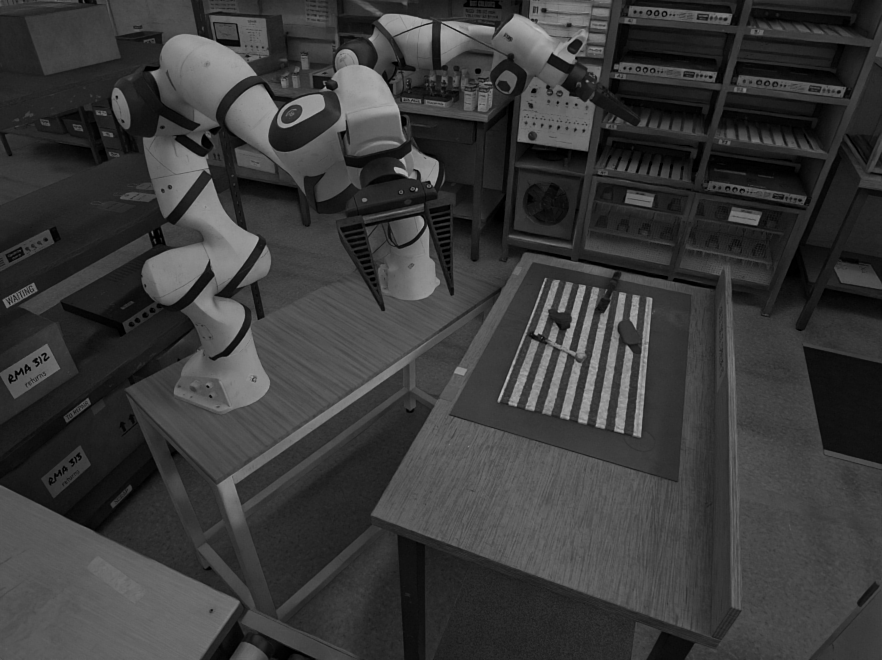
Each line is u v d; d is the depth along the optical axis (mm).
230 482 1165
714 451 1101
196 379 1284
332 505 1998
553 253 3540
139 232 1756
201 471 1181
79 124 4468
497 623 1415
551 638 1385
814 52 2775
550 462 1078
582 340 1381
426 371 2600
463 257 3479
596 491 1023
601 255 3166
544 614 1435
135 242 3581
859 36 2257
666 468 1065
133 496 2009
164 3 4054
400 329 1556
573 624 1414
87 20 1578
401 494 1012
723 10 2453
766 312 2997
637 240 3359
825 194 3048
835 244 2611
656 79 2597
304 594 1589
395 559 1832
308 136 726
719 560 871
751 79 2461
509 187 3170
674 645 888
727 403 1093
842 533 1923
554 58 1195
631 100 3028
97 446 1895
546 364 1304
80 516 1821
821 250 3197
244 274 1145
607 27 2561
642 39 3060
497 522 968
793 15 2559
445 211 676
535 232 3295
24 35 1460
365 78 751
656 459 1083
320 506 1994
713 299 1556
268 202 4107
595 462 1079
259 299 2422
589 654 1354
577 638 1386
